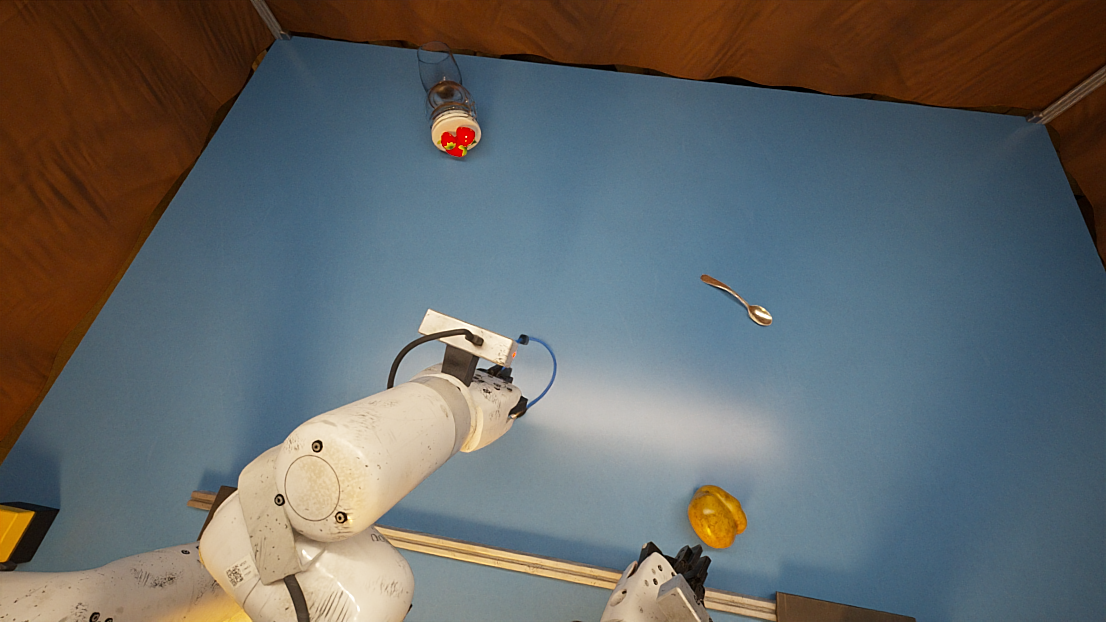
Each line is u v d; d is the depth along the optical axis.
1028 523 0.602
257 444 0.649
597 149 0.886
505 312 0.737
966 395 0.676
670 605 0.347
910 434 0.652
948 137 0.896
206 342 0.717
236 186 0.850
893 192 0.838
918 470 0.631
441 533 0.600
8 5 0.581
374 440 0.242
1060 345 0.709
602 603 0.566
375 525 0.589
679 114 0.926
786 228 0.805
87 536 0.600
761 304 0.741
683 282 0.759
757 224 0.809
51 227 0.667
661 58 0.953
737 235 0.799
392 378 0.360
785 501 0.615
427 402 0.308
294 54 1.009
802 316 0.732
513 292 0.752
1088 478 0.626
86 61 0.675
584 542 0.595
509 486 0.624
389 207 0.828
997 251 0.783
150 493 0.622
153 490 0.624
